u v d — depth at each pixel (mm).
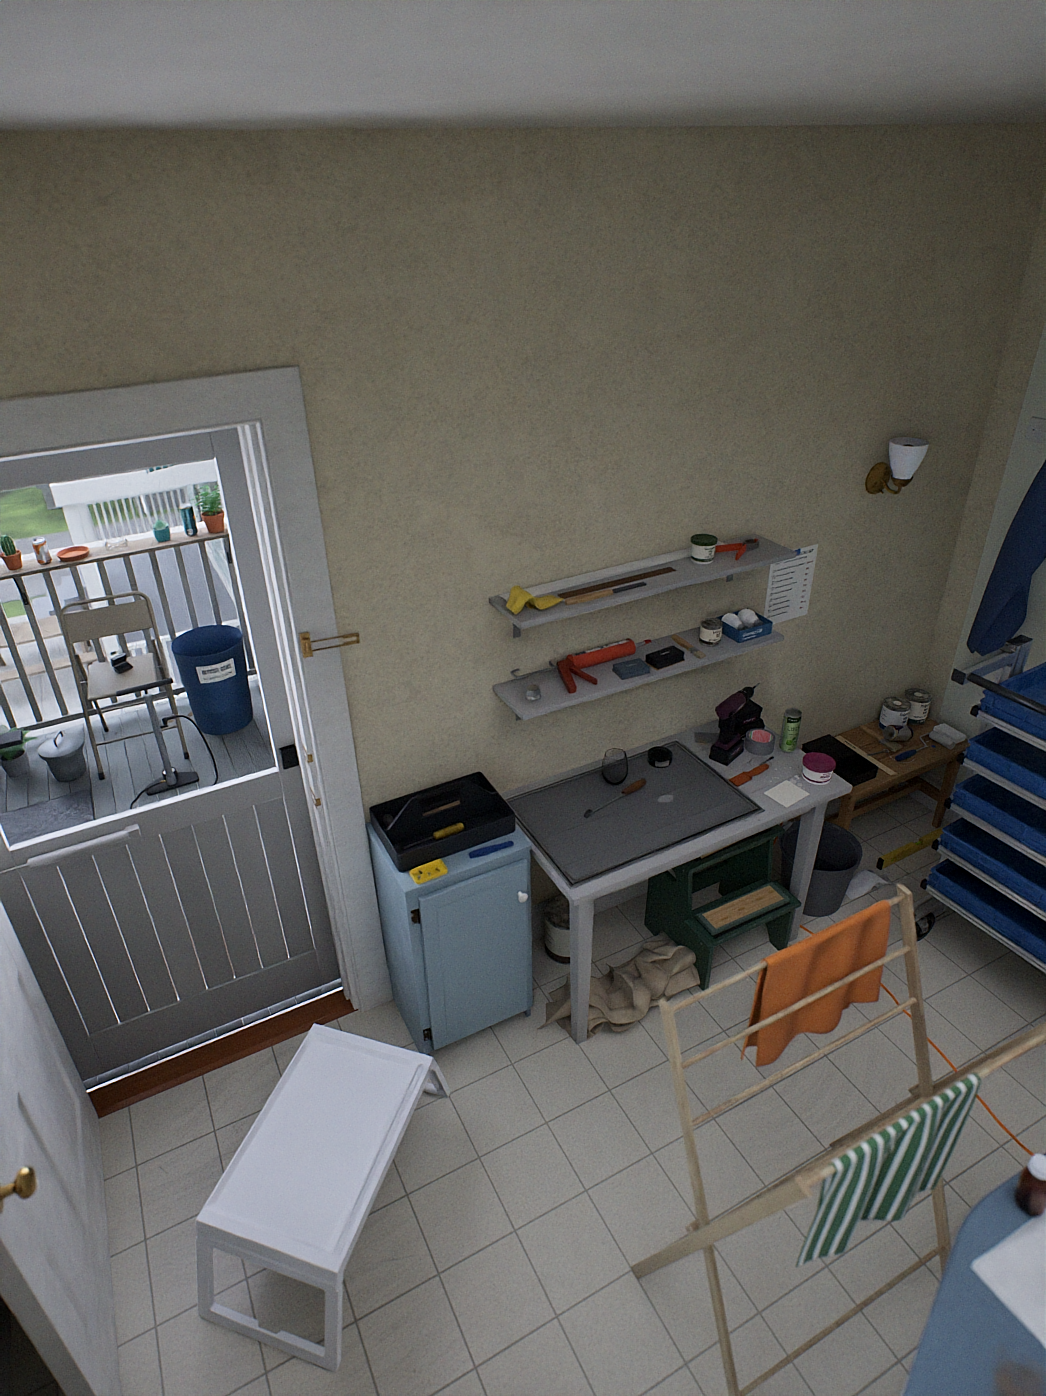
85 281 1690
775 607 3053
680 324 2359
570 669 2633
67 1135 2214
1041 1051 2754
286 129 1731
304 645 2238
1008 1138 2512
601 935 3241
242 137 1703
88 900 2478
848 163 2376
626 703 2923
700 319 2381
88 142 1597
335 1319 2024
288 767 2560
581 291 2182
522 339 2167
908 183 2500
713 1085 2687
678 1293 2189
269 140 1726
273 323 1882
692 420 2523
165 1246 2328
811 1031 2041
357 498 2154
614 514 2545
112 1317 2148
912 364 2834
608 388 2345
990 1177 2417
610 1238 2307
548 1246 2295
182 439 2036
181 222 1720
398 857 2396
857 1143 1720
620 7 684
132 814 2414
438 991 2601
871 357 2737
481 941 2585
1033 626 3176
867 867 3509
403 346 2036
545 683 2618
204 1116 2652
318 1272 2007
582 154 2028
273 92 1137
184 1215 2397
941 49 994
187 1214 2399
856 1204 1510
